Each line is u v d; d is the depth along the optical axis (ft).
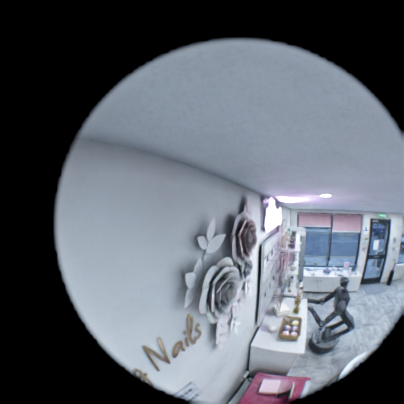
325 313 7.274
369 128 0.282
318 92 0.225
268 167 1.052
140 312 0.556
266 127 0.486
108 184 0.433
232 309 1.617
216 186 1.337
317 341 4.321
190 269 1.018
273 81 0.224
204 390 0.824
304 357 4.053
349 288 8.819
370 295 7.227
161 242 0.774
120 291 0.472
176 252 0.891
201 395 0.712
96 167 0.349
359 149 0.483
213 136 0.564
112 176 0.447
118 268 0.488
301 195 2.703
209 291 1.094
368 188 1.273
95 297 0.318
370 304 6.149
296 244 5.444
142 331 0.522
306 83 0.203
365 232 9.355
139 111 0.272
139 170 0.594
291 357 2.129
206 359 1.060
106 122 0.230
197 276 1.044
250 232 1.564
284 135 0.539
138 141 0.468
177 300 0.858
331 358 3.291
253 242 1.671
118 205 0.502
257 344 2.531
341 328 5.259
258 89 0.266
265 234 3.284
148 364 0.426
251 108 0.364
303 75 0.174
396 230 7.479
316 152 0.668
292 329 2.785
